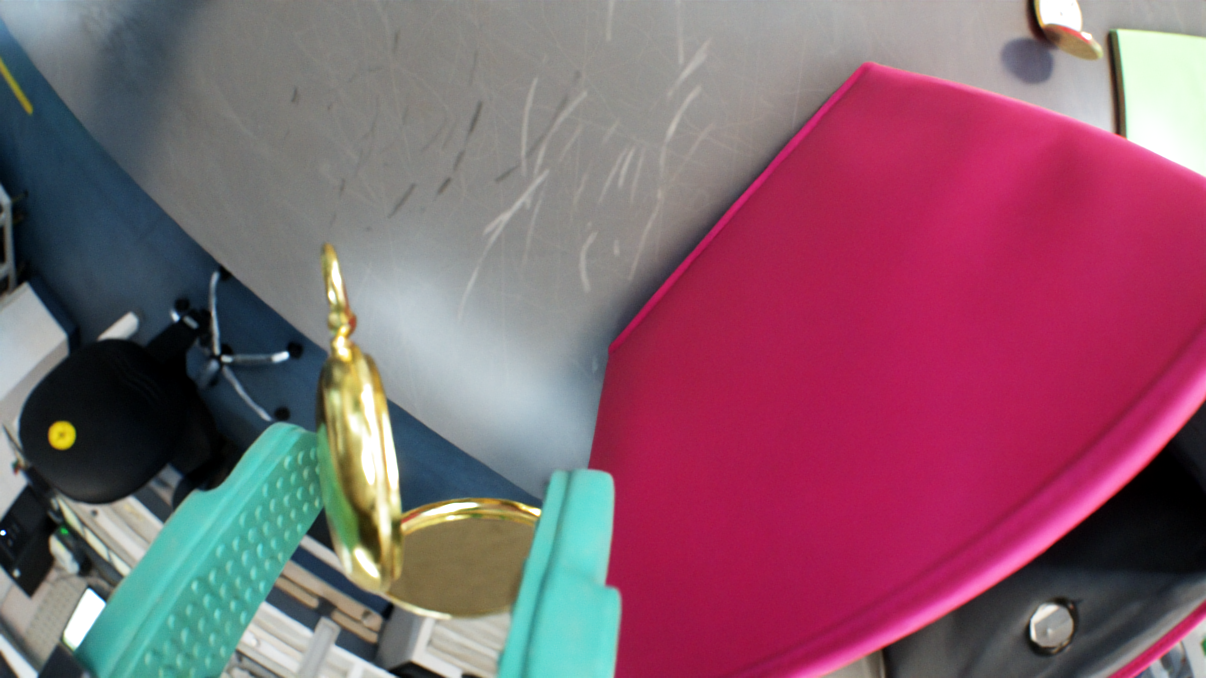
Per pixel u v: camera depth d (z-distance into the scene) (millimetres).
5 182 1203
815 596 104
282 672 1201
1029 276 92
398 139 312
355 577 74
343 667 1378
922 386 109
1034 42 221
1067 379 73
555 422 430
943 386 103
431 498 1844
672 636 137
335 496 70
